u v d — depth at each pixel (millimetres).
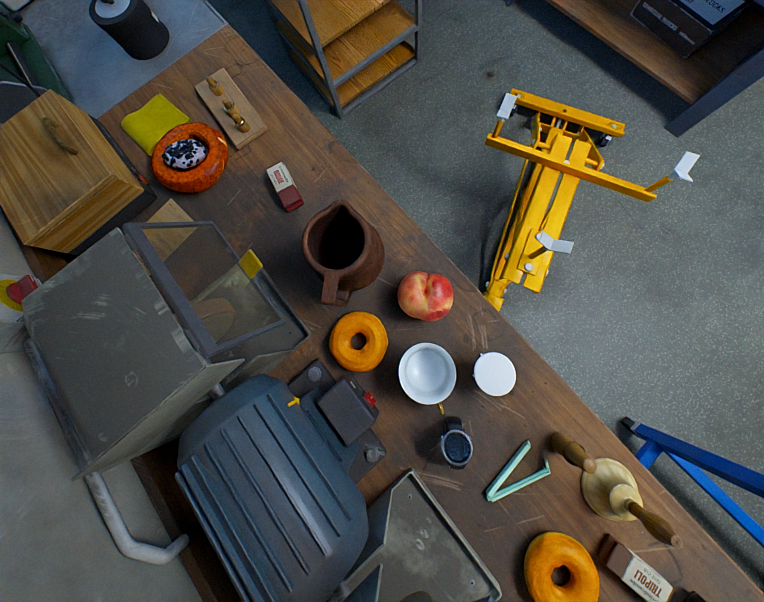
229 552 387
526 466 615
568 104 1769
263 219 785
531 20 1922
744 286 1473
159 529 576
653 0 1542
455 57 1904
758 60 1238
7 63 941
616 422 1385
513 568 578
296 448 433
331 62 1661
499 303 1451
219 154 794
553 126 1744
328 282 562
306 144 825
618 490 549
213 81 834
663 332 1455
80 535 481
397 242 743
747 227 1534
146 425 407
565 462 611
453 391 657
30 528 443
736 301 1461
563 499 597
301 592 369
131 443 419
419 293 638
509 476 613
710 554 560
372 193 777
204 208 805
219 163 792
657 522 468
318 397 627
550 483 605
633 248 1555
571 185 1173
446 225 1660
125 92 916
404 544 597
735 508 1117
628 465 601
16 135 737
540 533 587
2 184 707
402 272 725
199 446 415
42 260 743
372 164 1779
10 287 547
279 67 1993
